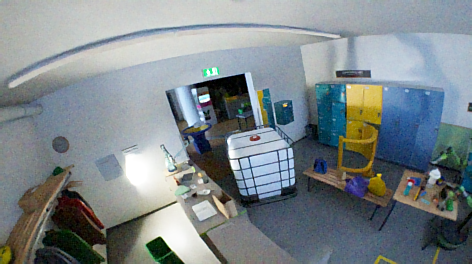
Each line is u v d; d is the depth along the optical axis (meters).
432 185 1.260
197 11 1.000
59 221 1.250
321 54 3.788
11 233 0.505
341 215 2.197
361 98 3.015
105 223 2.528
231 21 1.398
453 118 1.733
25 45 0.426
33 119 1.600
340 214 2.222
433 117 1.862
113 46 1.035
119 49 1.328
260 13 1.266
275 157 2.524
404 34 1.982
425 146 2.119
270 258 1.132
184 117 10.750
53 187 1.289
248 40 2.551
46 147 1.799
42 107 1.659
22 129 1.284
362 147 3.358
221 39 2.137
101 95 2.192
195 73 2.938
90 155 2.262
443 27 1.031
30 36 0.395
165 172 2.864
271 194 2.815
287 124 4.522
